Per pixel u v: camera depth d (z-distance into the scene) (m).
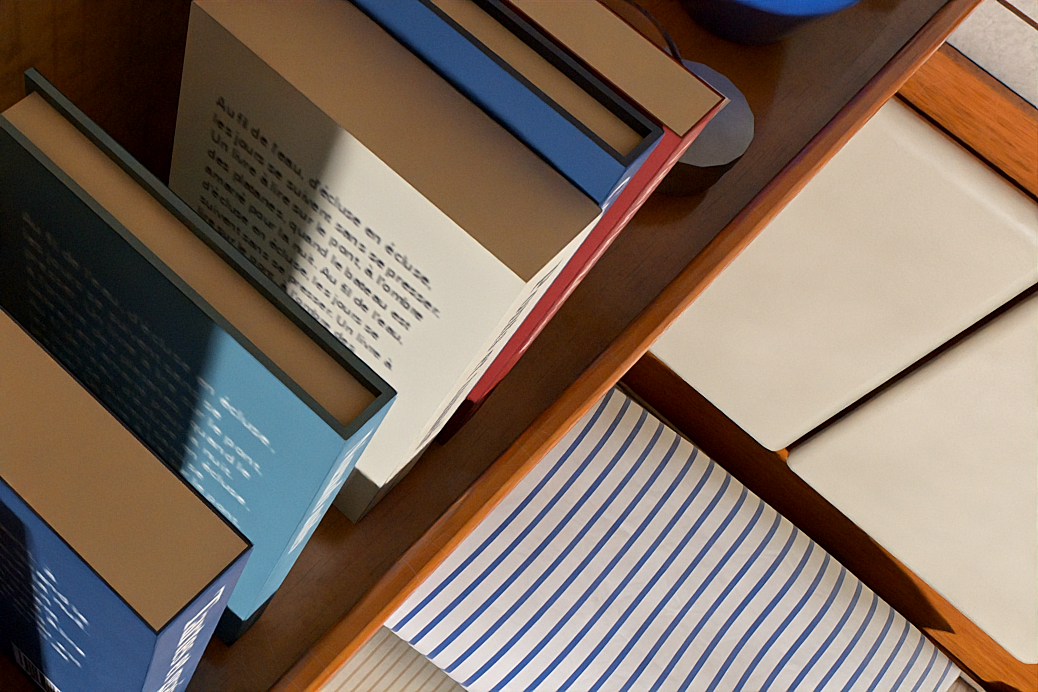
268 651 0.380
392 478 0.372
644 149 0.250
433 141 0.260
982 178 0.832
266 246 0.317
